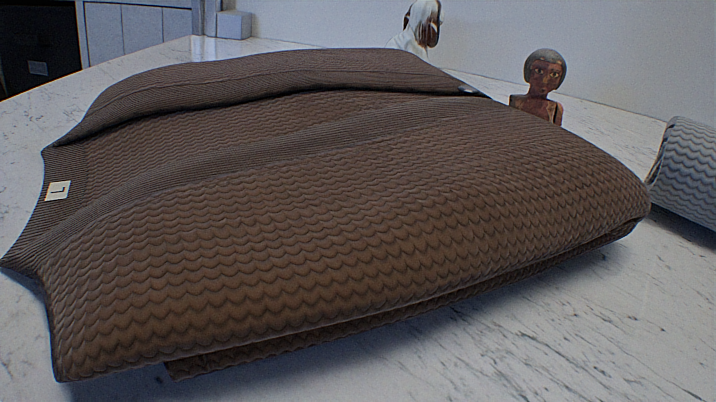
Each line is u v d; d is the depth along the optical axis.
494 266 0.156
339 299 0.126
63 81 0.368
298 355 0.148
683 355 0.165
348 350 0.153
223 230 0.142
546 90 0.403
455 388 0.144
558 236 0.175
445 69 0.574
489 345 0.163
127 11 0.825
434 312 0.175
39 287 0.141
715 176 0.230
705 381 0.153
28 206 0.198
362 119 0.230
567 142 0.216
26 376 0.121
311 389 0.137
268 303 0.119
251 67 0.286
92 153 0.236
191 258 0.128
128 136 0.238
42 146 0.254
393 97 0.264
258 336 0.118
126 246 0.133
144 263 0.125
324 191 0.170
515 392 0.144
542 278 0.203
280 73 0.270
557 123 0.424
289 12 0.584
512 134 0.221
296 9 0.580
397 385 0.143
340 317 0.127
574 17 0.508
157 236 0.136
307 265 0.131
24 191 0.209
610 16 0.495
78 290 0.123
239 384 0.135
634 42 0.503
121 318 0.109
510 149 0.203
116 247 0.133
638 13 0.484
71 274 0.131
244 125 0.231
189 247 0.132
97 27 0.859
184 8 0.809
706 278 0.219
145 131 0.238
